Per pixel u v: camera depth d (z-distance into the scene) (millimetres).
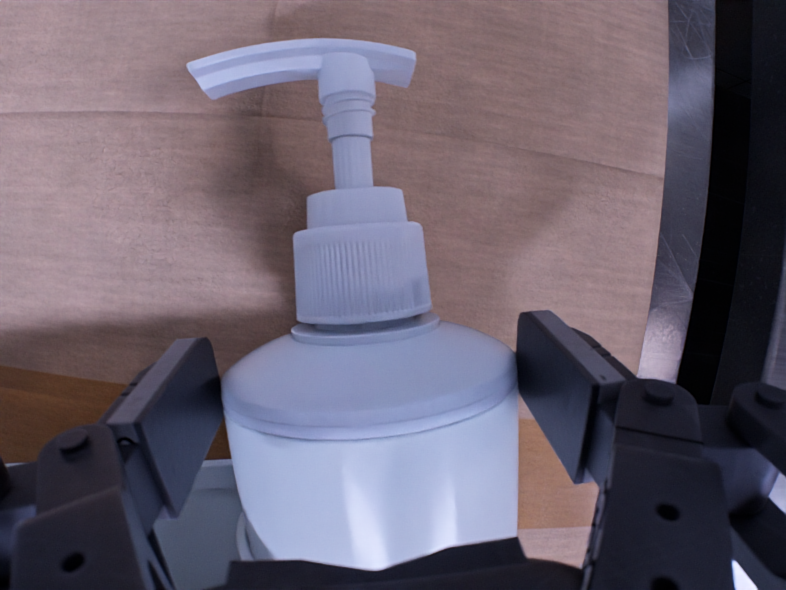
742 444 56
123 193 137
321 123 140
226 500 150
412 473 79
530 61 142
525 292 152
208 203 140
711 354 294
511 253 150
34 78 128
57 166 134
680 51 150
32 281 138
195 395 89
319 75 100
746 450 55
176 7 130
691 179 157
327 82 98
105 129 134
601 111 146
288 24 135
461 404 81
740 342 191
